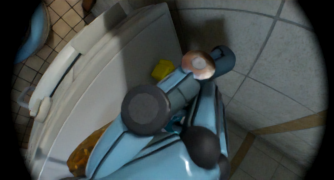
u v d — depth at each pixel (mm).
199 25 185
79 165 82
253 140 417
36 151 83
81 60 139
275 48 111
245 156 400
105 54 110
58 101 105
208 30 182
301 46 75
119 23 153
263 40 118
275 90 168
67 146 114
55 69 161
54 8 303
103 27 144
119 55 123
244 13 107
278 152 334
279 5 65
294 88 124
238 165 393
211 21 159
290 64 106
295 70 104
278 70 132
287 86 135
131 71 152
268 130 301
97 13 456
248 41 140
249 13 102
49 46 389
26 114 387
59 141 100
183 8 170
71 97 99
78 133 123
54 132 93
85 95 111
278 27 85
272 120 244
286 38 86
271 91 178
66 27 417
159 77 168
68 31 439
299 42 74
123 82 150
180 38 263
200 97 53
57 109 95
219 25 155
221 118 63
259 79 184
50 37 370
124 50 124
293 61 98
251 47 144
